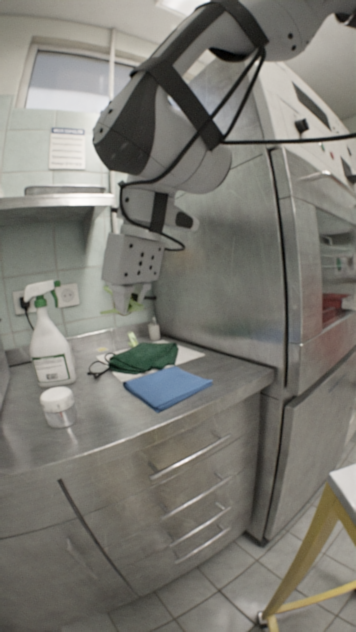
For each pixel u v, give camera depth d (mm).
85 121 756
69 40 603
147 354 645
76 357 765
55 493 294
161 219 326
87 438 329
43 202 531
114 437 333
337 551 532
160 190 312
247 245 553
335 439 809
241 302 604
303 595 395
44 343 509
